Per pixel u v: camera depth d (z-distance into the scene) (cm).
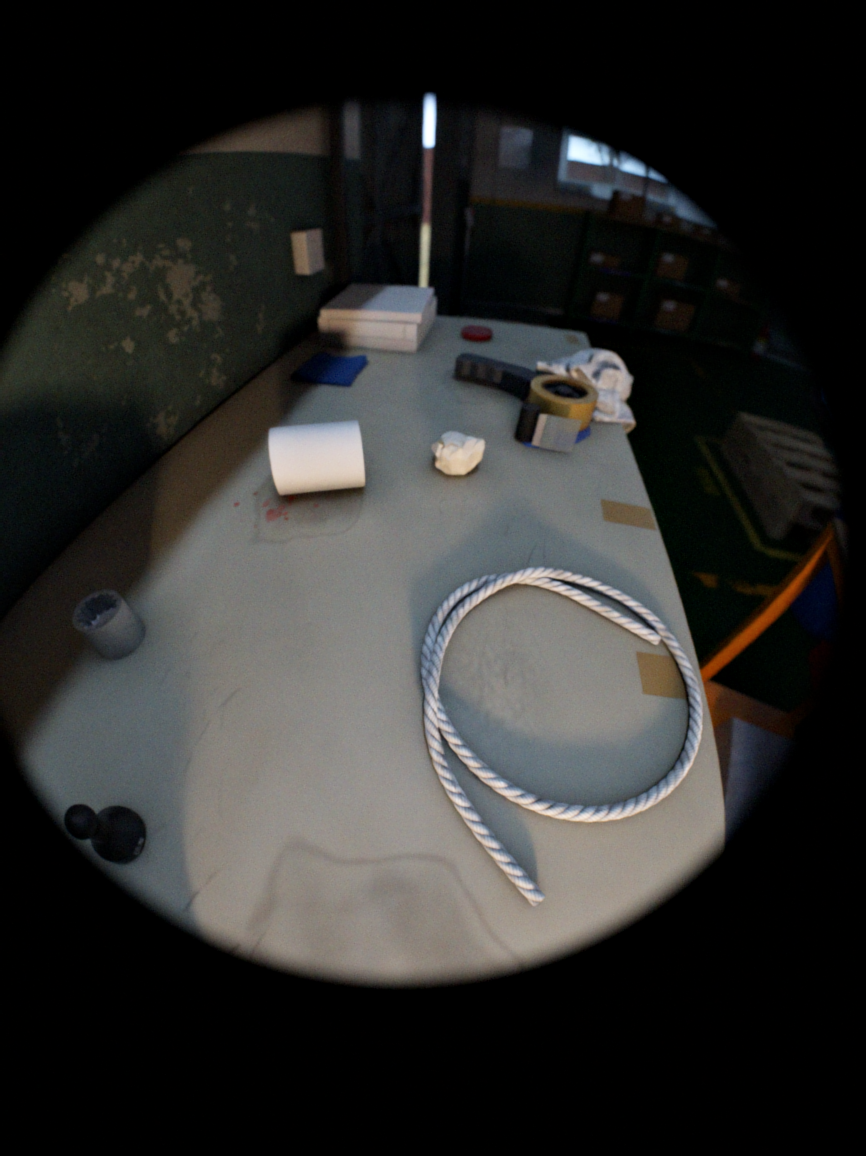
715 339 346.4
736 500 180.6
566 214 336.6
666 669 32.1
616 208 294.7
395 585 38.4
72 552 40.9
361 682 31.4
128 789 24.8
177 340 53.8
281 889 21.4
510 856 22.2
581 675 31.9
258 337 73.8
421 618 35.8
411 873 22.3
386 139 192.5
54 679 30.2
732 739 78.5
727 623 129.8
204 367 60.9
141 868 21.2
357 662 32.6
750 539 160.8
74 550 41.1
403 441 57.3
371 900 21.2
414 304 82.9
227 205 55.6
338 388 69.8
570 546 42.5
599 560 41.1
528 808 24.4
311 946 19.1
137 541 42.2
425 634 34.6
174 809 24.2
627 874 21.6
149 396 51.1
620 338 355.6
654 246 303.8
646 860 22.1
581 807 24.1
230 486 49.3
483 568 40.1
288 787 25.8
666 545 157.6
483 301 414.1
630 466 53.8
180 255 49.8
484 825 23.5
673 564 150.0
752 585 142.1
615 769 26.5
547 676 31.9
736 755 75.7
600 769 26.6
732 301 342.6
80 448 42.2
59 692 29.5
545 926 19.8
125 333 44.7
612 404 60.9
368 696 30.6
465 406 65.4
